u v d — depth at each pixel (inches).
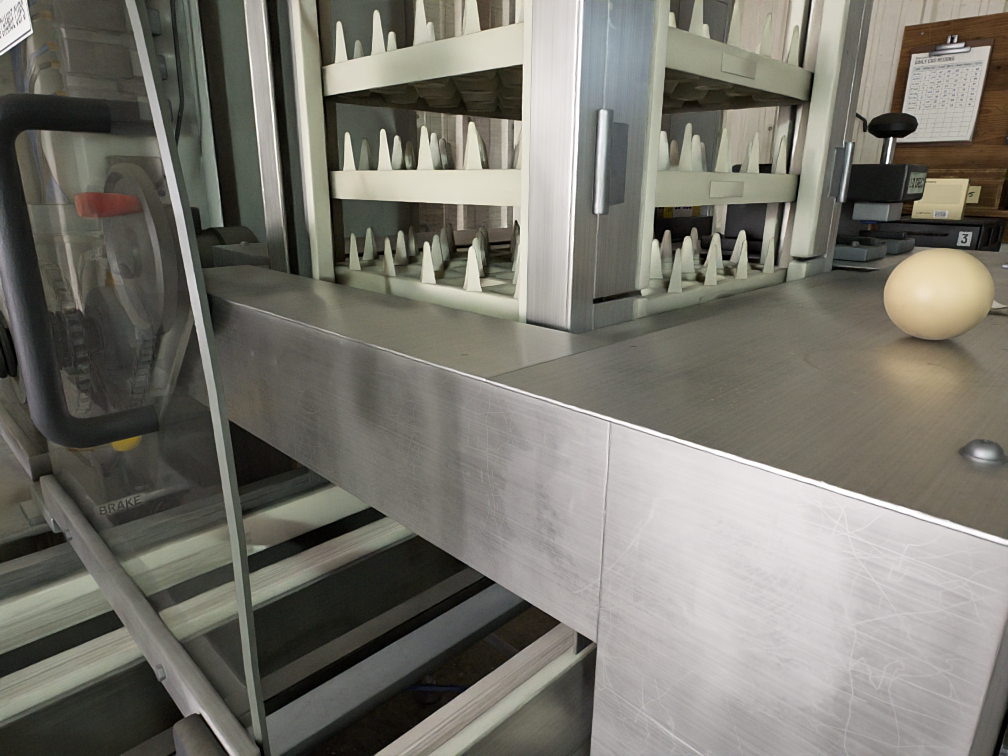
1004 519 5.79
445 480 11.34
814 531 6.80
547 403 9.19
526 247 14.73
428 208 89.12
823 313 14.89
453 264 23.69
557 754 14.04
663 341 12.17
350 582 28.93
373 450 12.88
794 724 7.42
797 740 7.44
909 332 12.18
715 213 110.74
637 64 13.14
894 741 6.64
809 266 21.75
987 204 80.34
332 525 27.26
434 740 16.26
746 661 7.71
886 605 6.43
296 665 21.25
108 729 22.61
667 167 19.29
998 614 5.75
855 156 94.52
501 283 19.25
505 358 10.93
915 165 25.19
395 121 43.29
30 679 18.15
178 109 33.73
